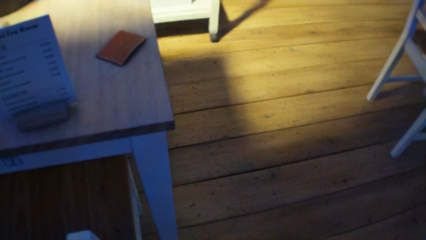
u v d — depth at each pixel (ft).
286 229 4.349
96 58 2.461
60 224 2.695
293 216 4.458
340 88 5.844
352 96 5.743
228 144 5.053
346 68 6.135
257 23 6.702
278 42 6.410
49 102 2.072
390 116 5.548
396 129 5.393
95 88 2.295
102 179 2.970
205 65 5.942
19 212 2.713
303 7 7.151
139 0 2.897
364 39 6.719
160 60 2.478
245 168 4.841
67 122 2.122
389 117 5.533
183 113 5.359
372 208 4.560
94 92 2.275
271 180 4.750
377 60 6.344
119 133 2.140
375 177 4.853
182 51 6.114
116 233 2.699
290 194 4.642
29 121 2.012
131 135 2.186
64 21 2.705
